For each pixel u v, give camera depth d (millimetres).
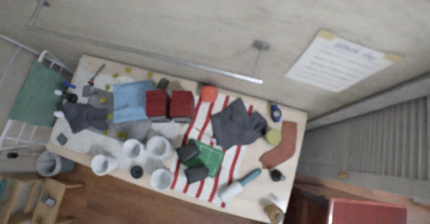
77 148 947
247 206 895
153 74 1019
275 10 400
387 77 490
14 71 1236
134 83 996
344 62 490
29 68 1336
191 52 709
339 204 838
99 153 943
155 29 611
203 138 953
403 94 507
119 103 988
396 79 484
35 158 1575
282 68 637
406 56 393
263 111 979
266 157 932
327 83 630
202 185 914
